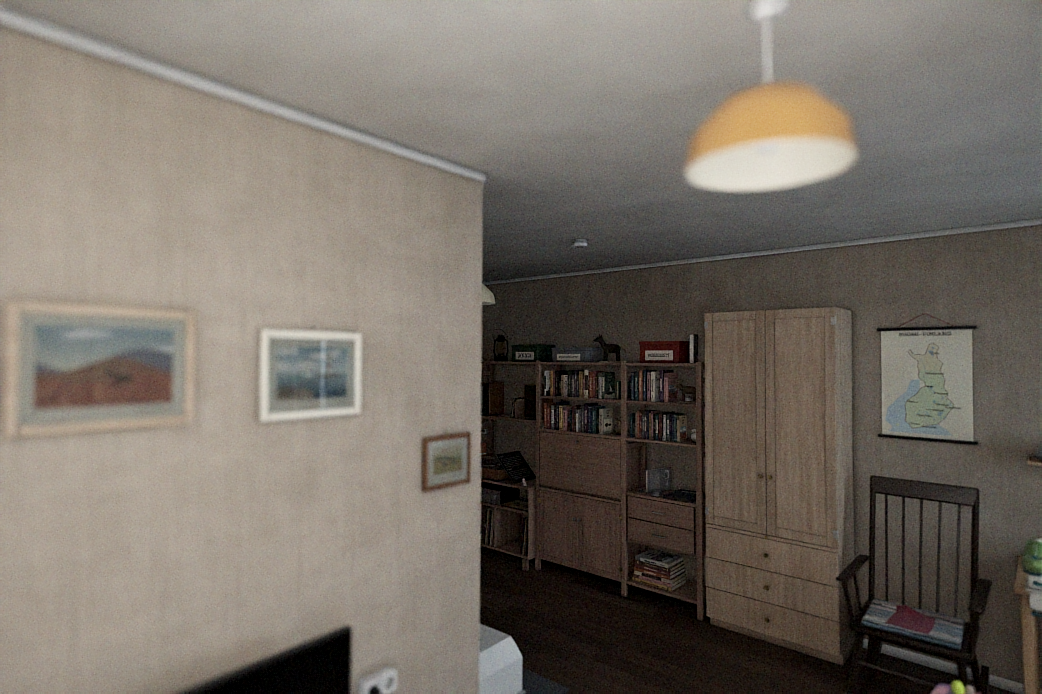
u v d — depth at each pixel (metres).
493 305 5.931
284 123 1.848
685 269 4.615
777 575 3.757
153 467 1.570
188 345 1.619
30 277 1.389
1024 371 3.332
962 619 3.145
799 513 3.685
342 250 1.994
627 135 2.061
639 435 4.524
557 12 1.337
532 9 1.326
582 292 5.237
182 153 1.631
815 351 3.640
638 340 4.869
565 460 4.918
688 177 1.387
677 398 4.505
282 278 1.836
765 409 3.824
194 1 1.314
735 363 3.953
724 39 1.450
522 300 5.685
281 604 1.827
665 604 4.409
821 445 3.610
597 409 4.793
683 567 4.515
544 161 2.333
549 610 4.288
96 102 1.489
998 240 3.413
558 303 5.406
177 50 1.522
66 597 1.436
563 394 4.990
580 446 4.823
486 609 4.301
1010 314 3.374
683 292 4.622
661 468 4.604
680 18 1.361
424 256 2.259
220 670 1.695
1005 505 3.375
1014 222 3.362
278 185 1.831
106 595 1.494
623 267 4.959
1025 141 2.145
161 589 1.584
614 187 2.684
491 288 5.953
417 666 2.218
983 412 3.441
